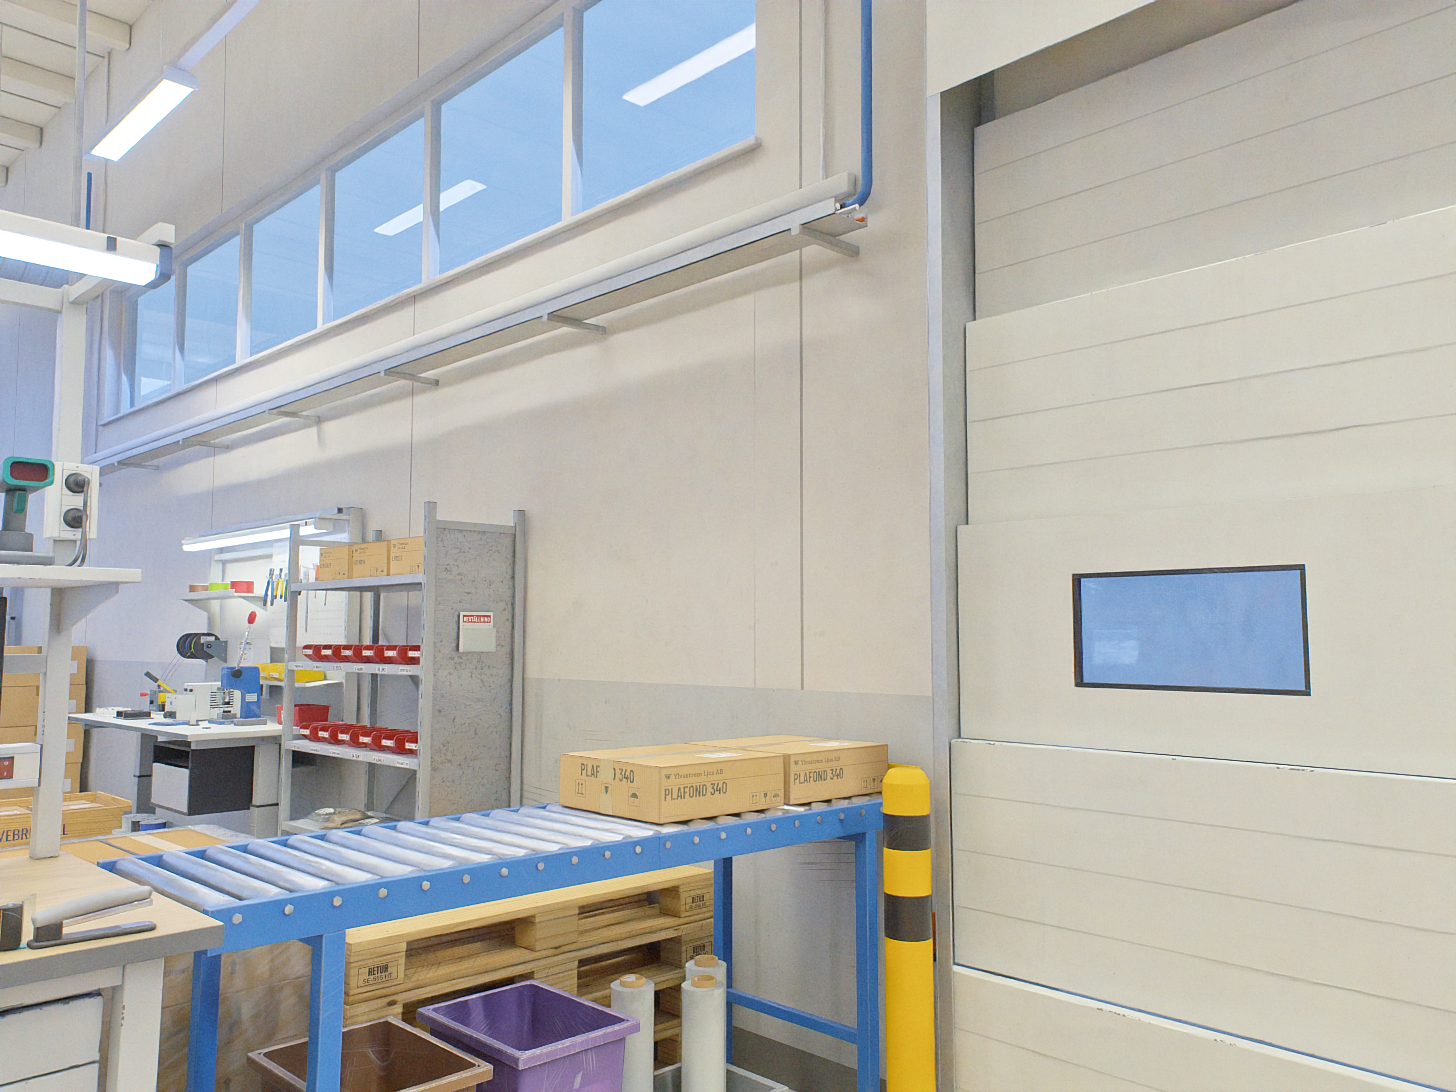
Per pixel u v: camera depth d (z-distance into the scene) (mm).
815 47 3504
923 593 3091
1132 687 2503
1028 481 2769
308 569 5623
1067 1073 2466
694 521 3778
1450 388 2147
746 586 3583
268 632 6210
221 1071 2540
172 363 7821
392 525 5280
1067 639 2620
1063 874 2546
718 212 3780
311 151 6152
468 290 4909
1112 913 2459
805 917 3328
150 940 1569
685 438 3834
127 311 8652
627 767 2591
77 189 2251
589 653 4148
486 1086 2319
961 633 2828
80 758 8239
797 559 3433
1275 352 2373
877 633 3197
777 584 3487
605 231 4225
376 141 5871
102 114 8967
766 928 3437
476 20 4978
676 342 3897
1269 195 2448
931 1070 2582
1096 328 2664
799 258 3499
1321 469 2296
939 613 2754
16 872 2013
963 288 2945
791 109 3562
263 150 6629
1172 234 2595
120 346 8659
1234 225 2497
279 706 5321
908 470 3152
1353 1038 2120
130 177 8392
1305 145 2403
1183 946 2348
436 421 5044
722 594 3660
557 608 4308
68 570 1865
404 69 5435
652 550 3925
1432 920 2041
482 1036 2325
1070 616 2618
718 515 3695
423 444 5115
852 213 3355
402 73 5448
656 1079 2864
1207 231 2538
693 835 2445
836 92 3430
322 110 6076
